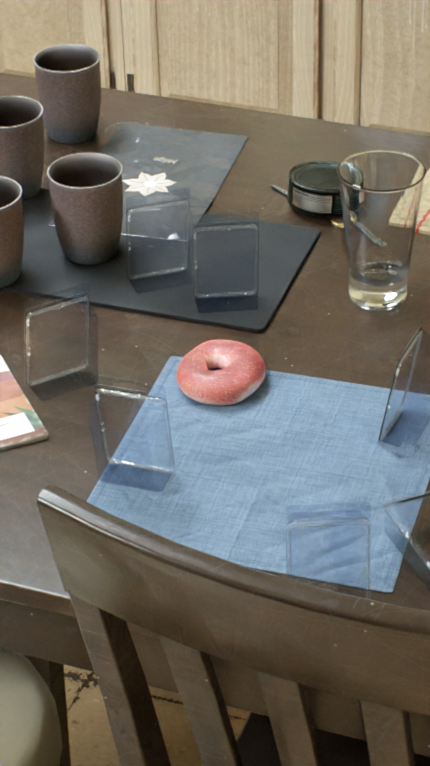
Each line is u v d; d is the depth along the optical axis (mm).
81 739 2458
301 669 1251
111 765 2418
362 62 3415
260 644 1248
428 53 3344
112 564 1270
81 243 1961
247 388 1768
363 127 2249
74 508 1264
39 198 2110
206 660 1327
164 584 1248
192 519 1630
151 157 2194
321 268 1979
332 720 1544
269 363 1832
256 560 1582
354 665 1221
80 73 2169
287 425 1743
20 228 1924
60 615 1594
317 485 1667
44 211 2085
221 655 1287
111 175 1982
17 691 1730
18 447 1725
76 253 1974
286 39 3441
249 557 1586
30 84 2369
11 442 1724
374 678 1225
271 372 1817
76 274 1971
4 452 1719
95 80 2191
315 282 1956
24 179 2083
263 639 1241
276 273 1963
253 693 1561
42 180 2155
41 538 1615
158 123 2270
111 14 3561
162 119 2279
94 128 2231
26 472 1693
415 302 1919
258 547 1597
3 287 1950
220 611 1238
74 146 2224
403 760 1317
